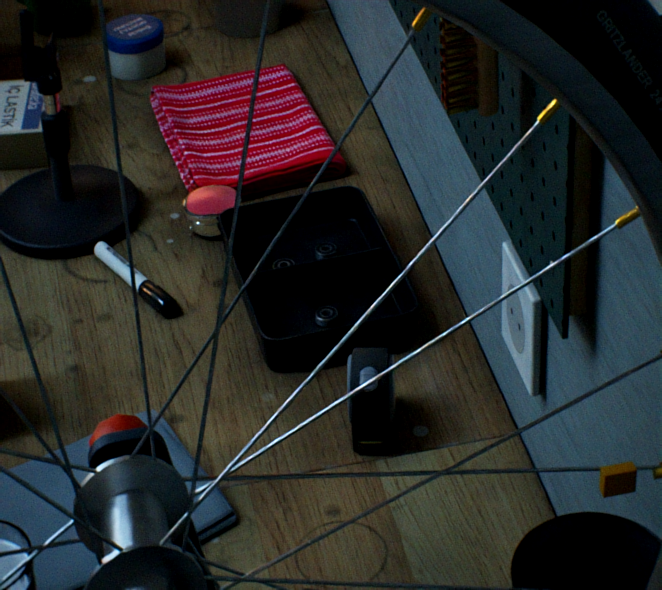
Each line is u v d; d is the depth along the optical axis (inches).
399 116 71.00
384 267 65.16
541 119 27.28
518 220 50.93
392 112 72.34
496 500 55.17
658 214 28.31
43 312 64.66
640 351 44.33
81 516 30.60
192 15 84.00
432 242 27.67
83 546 53.68
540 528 42.09
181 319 63.88
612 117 27.20
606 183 45.24
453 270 64.82
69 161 73.44
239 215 67.30
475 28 26.00
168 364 61.73
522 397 57.05
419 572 52.74
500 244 57.23
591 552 42.94
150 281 64.87
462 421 58.40
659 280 42.16
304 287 64.54
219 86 76.87
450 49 46.94
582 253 47.24
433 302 63.97
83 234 67.76
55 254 67.32
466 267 62.61
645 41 26.49
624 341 45.52
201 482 55.82
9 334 63.65
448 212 64.34
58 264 67.19
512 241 51.94
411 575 52.66
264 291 64.16
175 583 28.96
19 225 68.47
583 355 49.43
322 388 60.20
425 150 66.88
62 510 28.00
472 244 61.20
